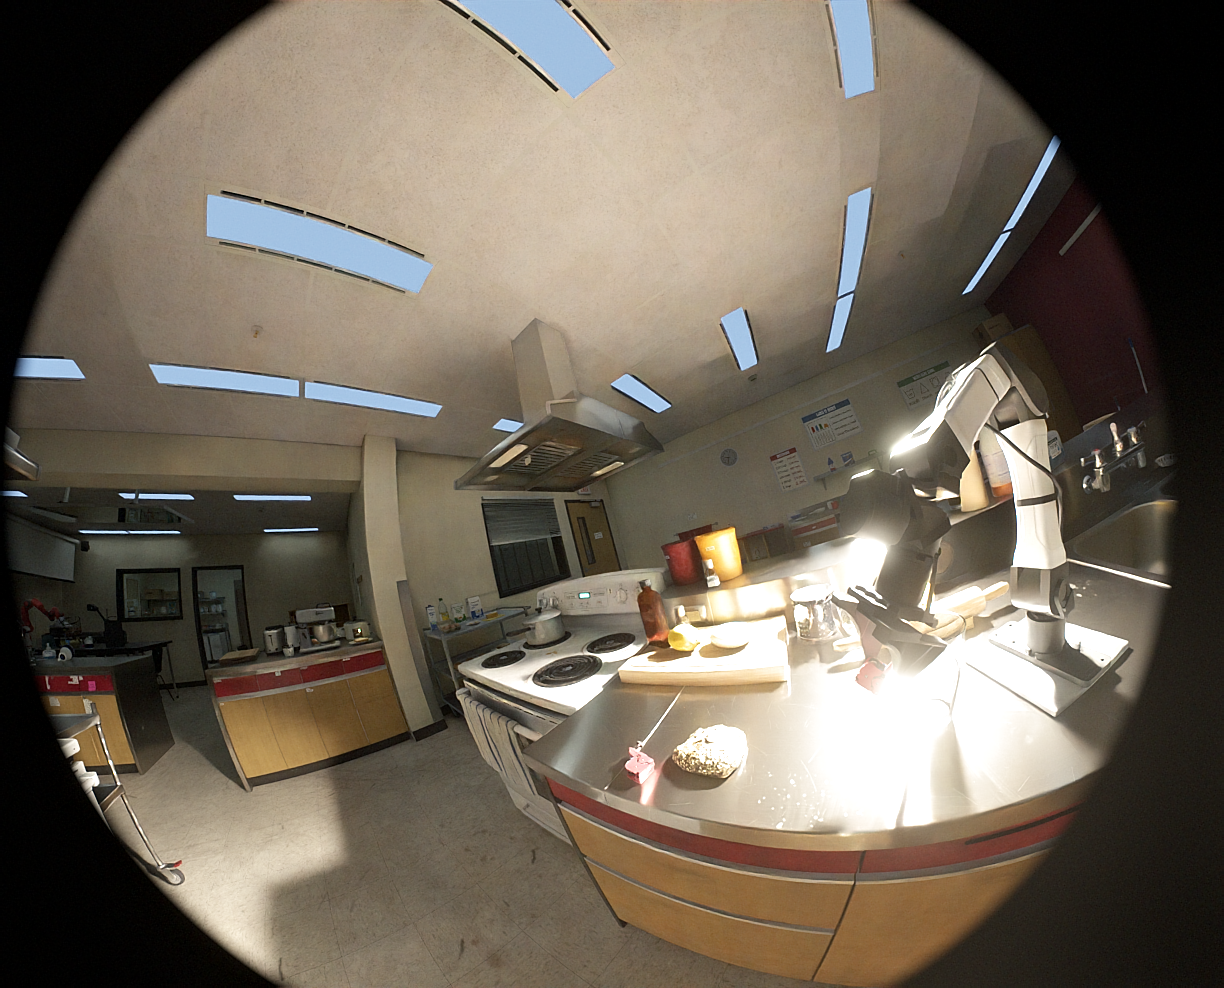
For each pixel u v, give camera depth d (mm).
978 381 127
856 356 2552
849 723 223
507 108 389
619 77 318
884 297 1441
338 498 3034
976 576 279
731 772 240
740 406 3642
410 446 2495
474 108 358
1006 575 198
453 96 293
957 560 340
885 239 860
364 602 2385
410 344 1359
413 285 1011
